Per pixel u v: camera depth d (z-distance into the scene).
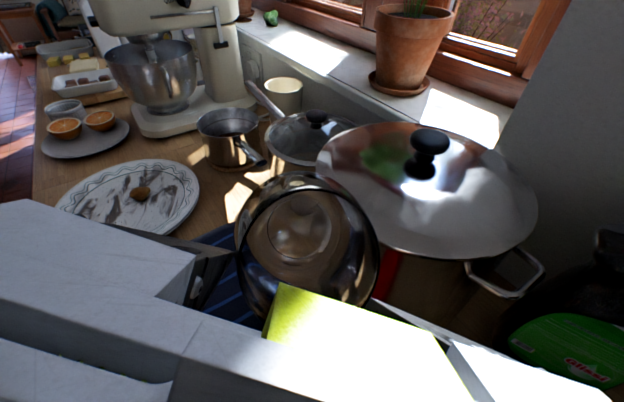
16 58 3.602
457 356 0.070
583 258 0.368
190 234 0.531
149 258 0.062
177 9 0.655
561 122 0.335
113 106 0.903
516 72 0.533
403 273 0.275
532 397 0.062
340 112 0.673
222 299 0.395
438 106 0.543
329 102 0.694
